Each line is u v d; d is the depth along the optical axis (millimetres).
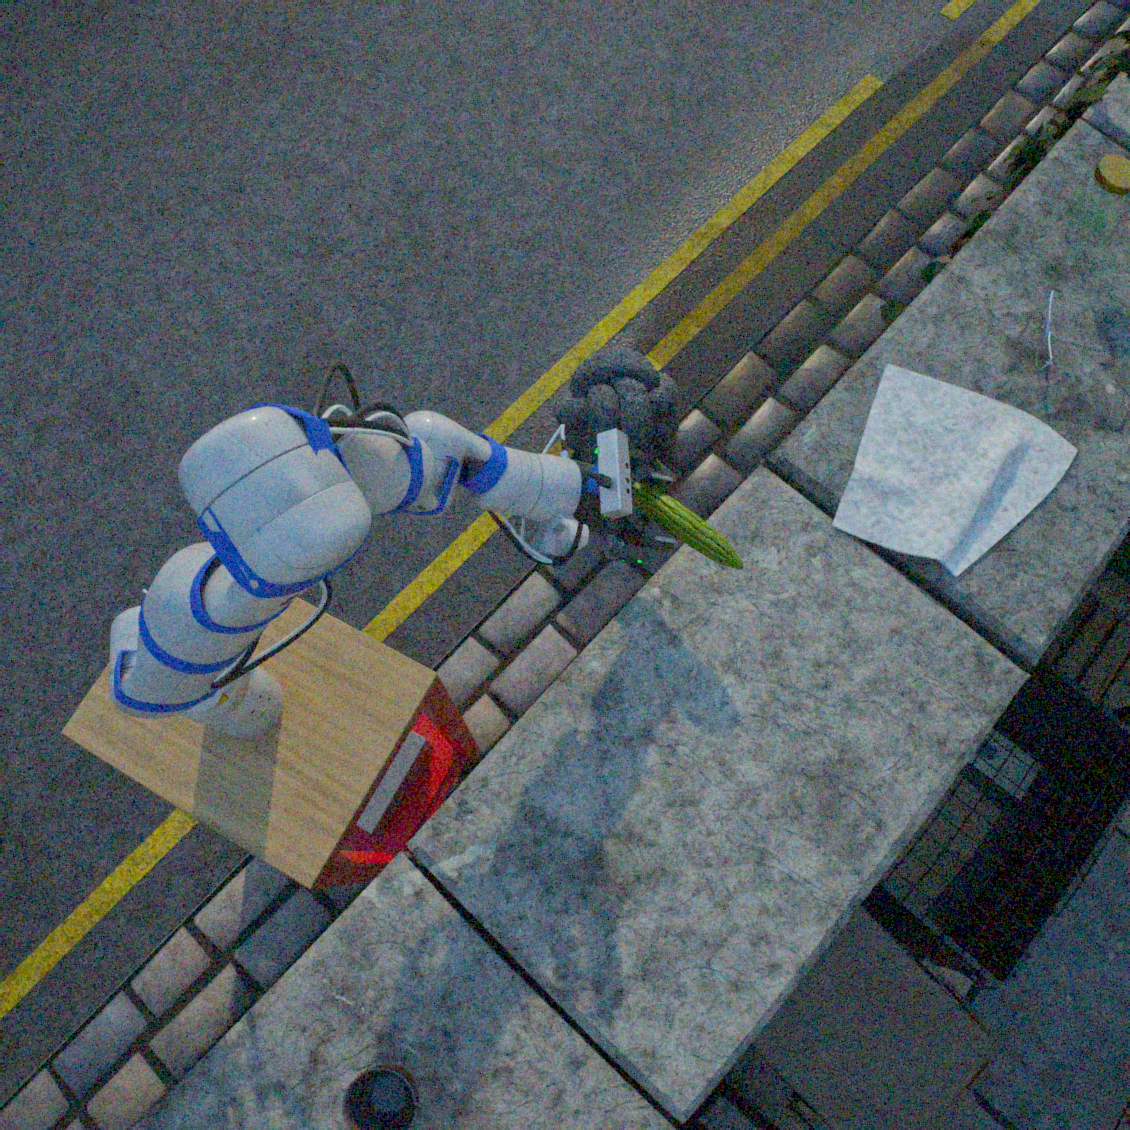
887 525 1109
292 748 1128
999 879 1795
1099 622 1967
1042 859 1696
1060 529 1112
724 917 952
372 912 955
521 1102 891
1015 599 1080
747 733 1021
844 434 1158
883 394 1174
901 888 1839
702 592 1082
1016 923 1501
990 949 1605
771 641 1060
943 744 1019
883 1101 1363
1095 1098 1701
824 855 975
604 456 898
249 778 1115
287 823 1096
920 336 1210
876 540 1103
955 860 1858
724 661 1052
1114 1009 1757
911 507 1117
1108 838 1553
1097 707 1641
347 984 930
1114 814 1565
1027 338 1209
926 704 1035
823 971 1434
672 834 982
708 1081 897
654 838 981
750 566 1094
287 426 525
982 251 1260
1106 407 1174
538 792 1000
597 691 1039
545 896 961
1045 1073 1716
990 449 1133
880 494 1121
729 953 940
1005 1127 1688
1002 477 1131
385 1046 909
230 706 987
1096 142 1341
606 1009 923
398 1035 913
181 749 1128
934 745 1019
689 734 1021
